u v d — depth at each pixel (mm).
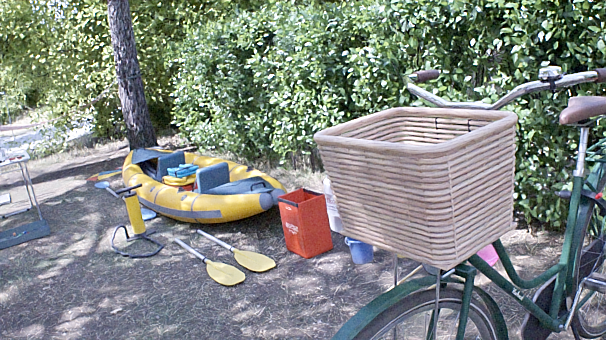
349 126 1253
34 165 9108
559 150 2586
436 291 1118
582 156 1536
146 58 8194
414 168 938
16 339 2660
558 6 2437
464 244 984
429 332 1294
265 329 2486
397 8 3377
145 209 4878
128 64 7580
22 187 7265
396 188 1005
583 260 1719
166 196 4371
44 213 5470
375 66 3872
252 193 3724
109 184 6370
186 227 4228
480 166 969
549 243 2789
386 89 3903
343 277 2902
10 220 5390
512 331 2078
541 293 1575
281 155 5607
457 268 1239
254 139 5559
